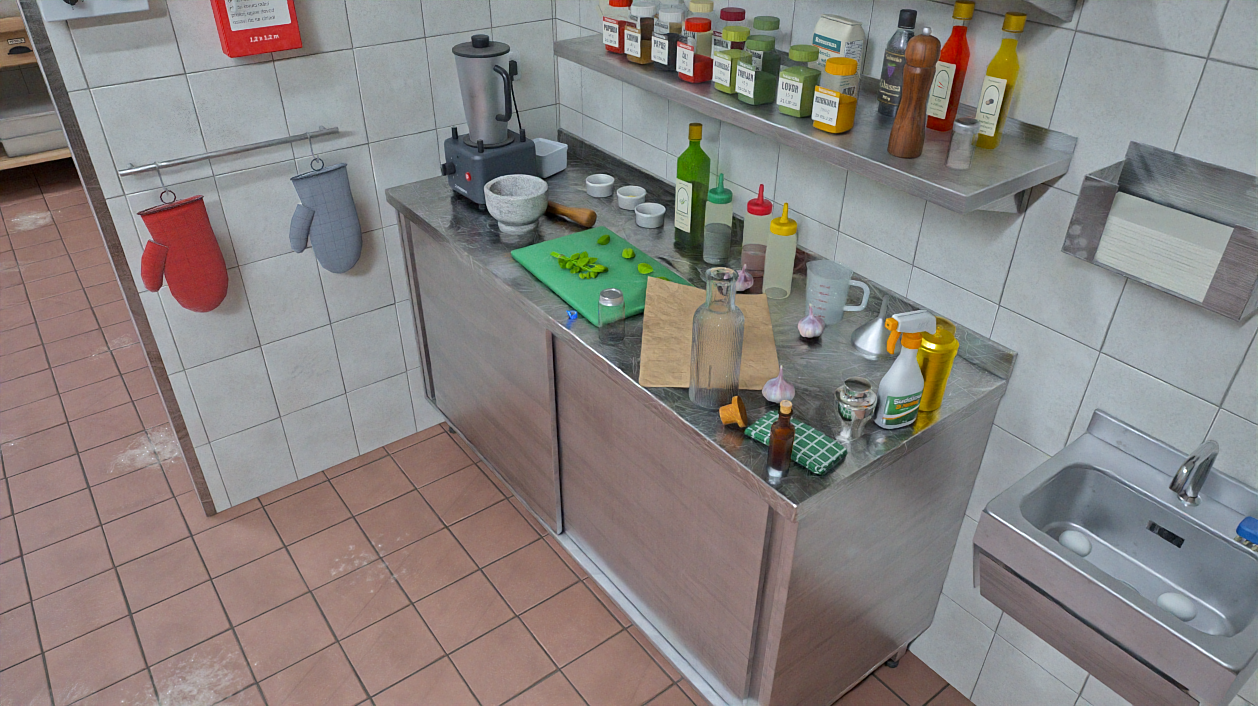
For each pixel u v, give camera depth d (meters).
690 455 1.639
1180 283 1.234
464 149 2.245
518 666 2.119
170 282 2.092
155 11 1.884
